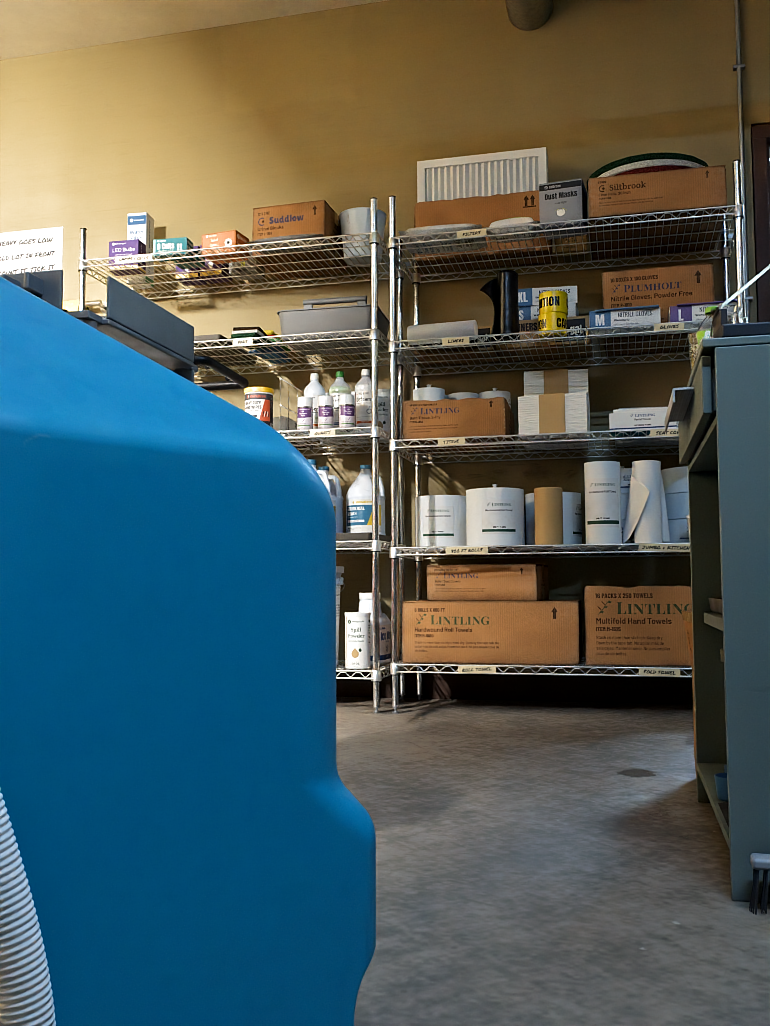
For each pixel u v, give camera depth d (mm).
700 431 1611
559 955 1174
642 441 3562
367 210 3798
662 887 1436
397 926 1277
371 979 1105
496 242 3738
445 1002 1042
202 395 687
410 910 1340
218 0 4124
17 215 4497
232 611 642
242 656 646
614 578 3740
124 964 569
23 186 4500
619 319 3358
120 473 584
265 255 3786
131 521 588
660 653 3261
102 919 560
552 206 3452
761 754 1376
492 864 1559
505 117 3970
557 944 1210
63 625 551
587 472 3359
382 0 4129
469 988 1078
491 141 3977
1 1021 454
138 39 4407
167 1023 588
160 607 600
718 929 1259
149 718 590
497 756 2550
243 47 4277
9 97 4552
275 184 4195
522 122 3951
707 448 1697
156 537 601
